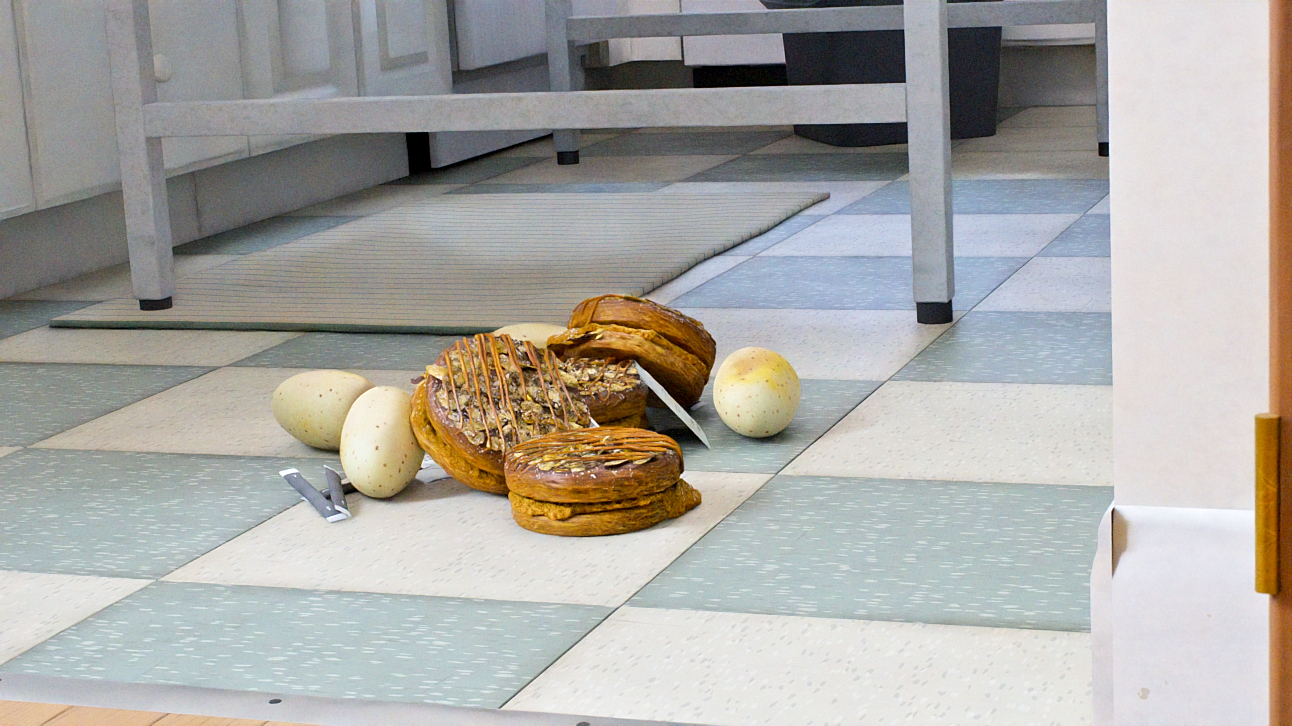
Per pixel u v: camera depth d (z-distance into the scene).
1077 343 2.023
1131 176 0.954
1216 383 0.960
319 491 1.635
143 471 1.745
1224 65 0.932
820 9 3.346
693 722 1.165
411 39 3.292
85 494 1.685
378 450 1.598
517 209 3.016
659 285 2.414
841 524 1.503
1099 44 3.238
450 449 1.604
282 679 1.262
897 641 1.270
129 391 2.037
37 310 2.478
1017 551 1.424
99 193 2.589
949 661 1.234
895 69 3.514
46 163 2.487
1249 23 0.926
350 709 1.201
